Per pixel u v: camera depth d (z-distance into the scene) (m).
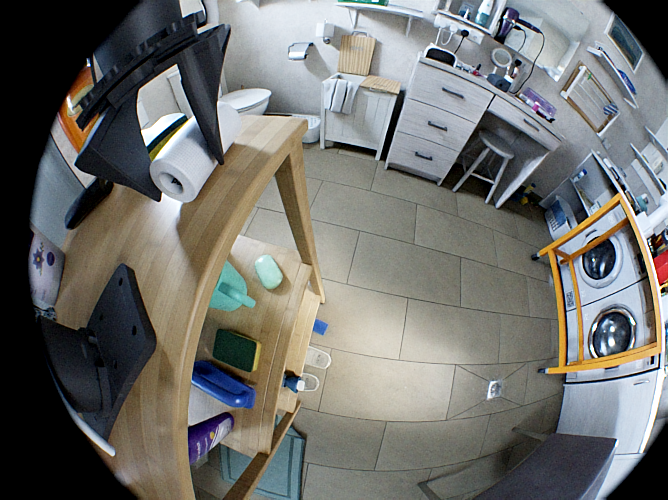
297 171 0.199
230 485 0.295
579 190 1.060
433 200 1.254
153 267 0.077
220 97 0.870
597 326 0.690
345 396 0.690
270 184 1.096
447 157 1.085
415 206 1.199
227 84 1.007
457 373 0.797
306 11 0.551
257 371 0.309
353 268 0.955
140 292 0.067
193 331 0.075
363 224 1.074
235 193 0.111
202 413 0.224
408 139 1.037
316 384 0.677
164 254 0.082
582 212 1.383
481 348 0.869
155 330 0.062
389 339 0.834
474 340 0.885
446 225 1.178
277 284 0.382
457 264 1.067
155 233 0.086
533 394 0.756
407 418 0.673
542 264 1.223
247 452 0.211
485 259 1.122
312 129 1.232
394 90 0.871
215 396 0.205
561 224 1.247
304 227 0.293
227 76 0.935
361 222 1.078
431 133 0.967
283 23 0.613
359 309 0.873
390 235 1.072
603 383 0.433
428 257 1.053
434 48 0.543
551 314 1.035
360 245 1.015
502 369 0.825
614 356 0.426
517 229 1.321
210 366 0.260
